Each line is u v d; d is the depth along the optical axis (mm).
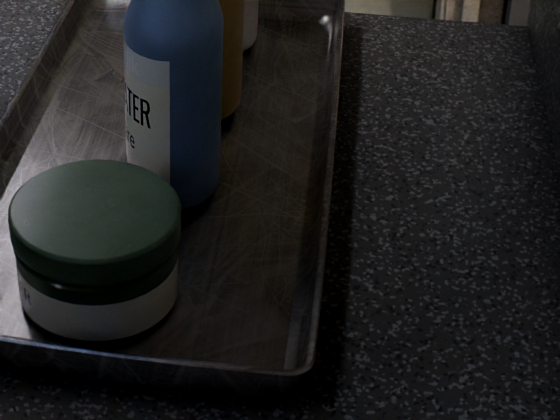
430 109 699
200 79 560
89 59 759
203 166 586
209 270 554
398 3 1905
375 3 1914
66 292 490
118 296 490
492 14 1790
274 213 597
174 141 570
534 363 483
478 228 583
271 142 662
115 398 476
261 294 535
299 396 474
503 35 790
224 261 560
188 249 570
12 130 656
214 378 465
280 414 465
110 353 469
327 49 764
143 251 484
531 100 705
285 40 781
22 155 652
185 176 582
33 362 483
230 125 680
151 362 466
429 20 815
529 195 609
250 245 572
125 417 465
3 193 616
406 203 608
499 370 481
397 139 668
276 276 548
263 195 613
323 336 511
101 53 766
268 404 471
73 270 480
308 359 462
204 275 550
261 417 463
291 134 669
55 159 648
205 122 575
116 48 773
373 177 632
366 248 572
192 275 550
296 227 585
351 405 467
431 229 585
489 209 599
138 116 573
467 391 470
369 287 543
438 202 607
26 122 677
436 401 466
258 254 565
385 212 601
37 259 487
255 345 502
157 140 571
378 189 621
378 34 795
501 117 687
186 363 463
